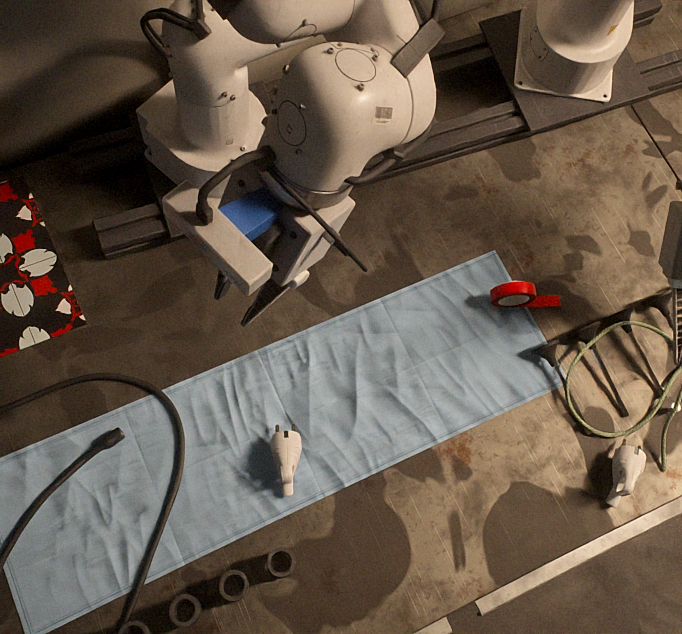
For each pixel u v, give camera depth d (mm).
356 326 1096
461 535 1025
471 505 1038
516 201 1178
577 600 1876
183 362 1062
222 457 1027
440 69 1187
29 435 1017
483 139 1166
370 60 588
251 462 1029
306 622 979
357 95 570
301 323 1092
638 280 1156
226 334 1078
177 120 1030
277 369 1069
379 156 1143
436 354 1094
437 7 629
